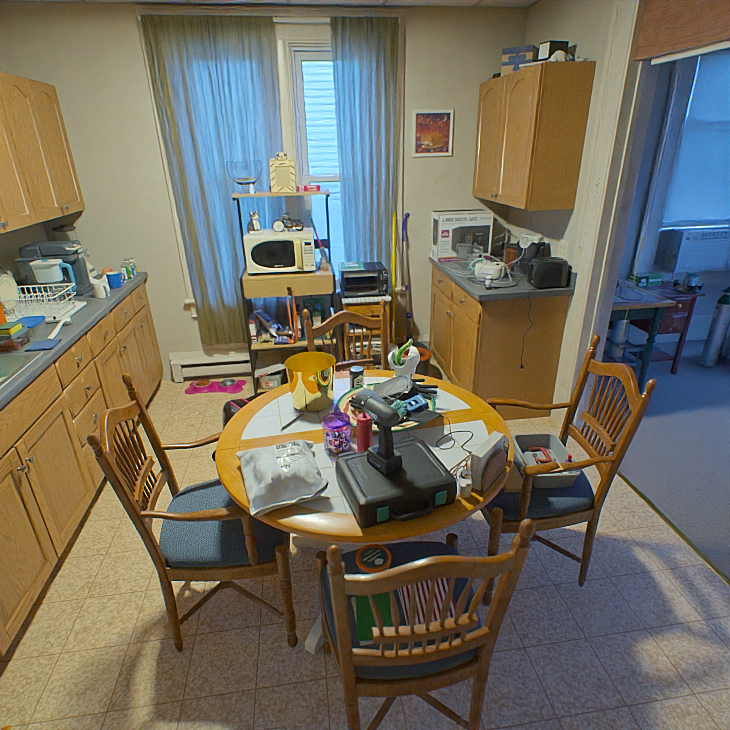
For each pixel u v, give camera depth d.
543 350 3.122
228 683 1.720
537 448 2.120
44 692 1.704
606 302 2.868
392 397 1.959
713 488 2.622
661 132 3.721
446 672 1.296
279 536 1.707
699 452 2.926
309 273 3.295
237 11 3.036
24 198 2.613
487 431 1.793
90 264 3.550
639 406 1.656
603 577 2.103
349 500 1.407
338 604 1.060
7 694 1.701
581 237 2.830
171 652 1.830
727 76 3.670
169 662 1.795
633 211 3.970
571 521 1.851
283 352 3.763
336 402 2.018
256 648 1.838
